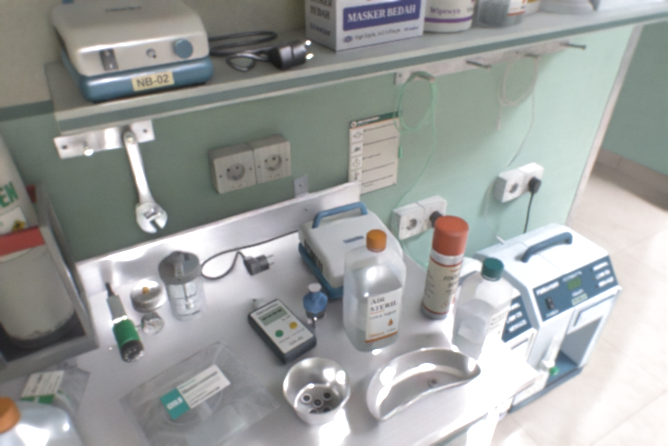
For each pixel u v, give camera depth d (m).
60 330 0.812
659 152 2.853
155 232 0.984
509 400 1.511
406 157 1.237
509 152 1.446
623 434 1.611
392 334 0.828
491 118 1.325
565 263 1.428
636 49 2.800
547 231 1.564
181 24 0.598
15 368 0.782
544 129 1.475
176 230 1.007
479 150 1.370
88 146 0.781
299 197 1.108
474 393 0.769
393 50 0.790
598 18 0.946
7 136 0.764
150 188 0.930
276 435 0.711
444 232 0.787
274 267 1.025
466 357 0.789
